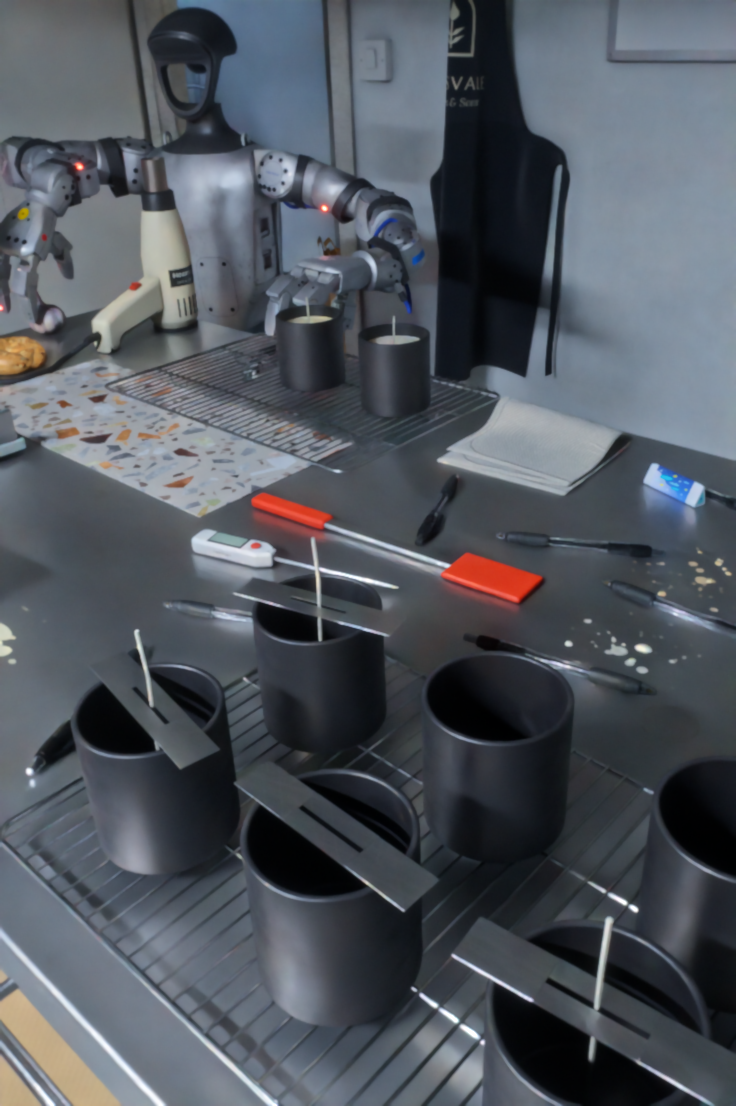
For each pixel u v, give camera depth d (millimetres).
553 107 2055
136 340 1431
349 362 1307
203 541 853
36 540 897
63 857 558
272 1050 450
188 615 776
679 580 794
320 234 4259
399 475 990
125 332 1388
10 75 2631
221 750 512
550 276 2219
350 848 421
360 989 427
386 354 1042
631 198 2016
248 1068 443
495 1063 344
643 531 868
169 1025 463
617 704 659
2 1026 578
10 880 545
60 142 1551
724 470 971
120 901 529
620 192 2027
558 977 362
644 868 454
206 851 523
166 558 858
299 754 627
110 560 859
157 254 1401
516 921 485
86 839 545
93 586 821
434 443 1058
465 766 489
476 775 489
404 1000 470
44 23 2660
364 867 411
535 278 2240
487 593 788
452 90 2004
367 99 2376
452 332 2228
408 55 2248
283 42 3974
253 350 1368
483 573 803
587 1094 374
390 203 1419
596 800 581
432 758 508
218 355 1293
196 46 1444
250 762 595
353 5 2298
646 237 2026
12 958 511
